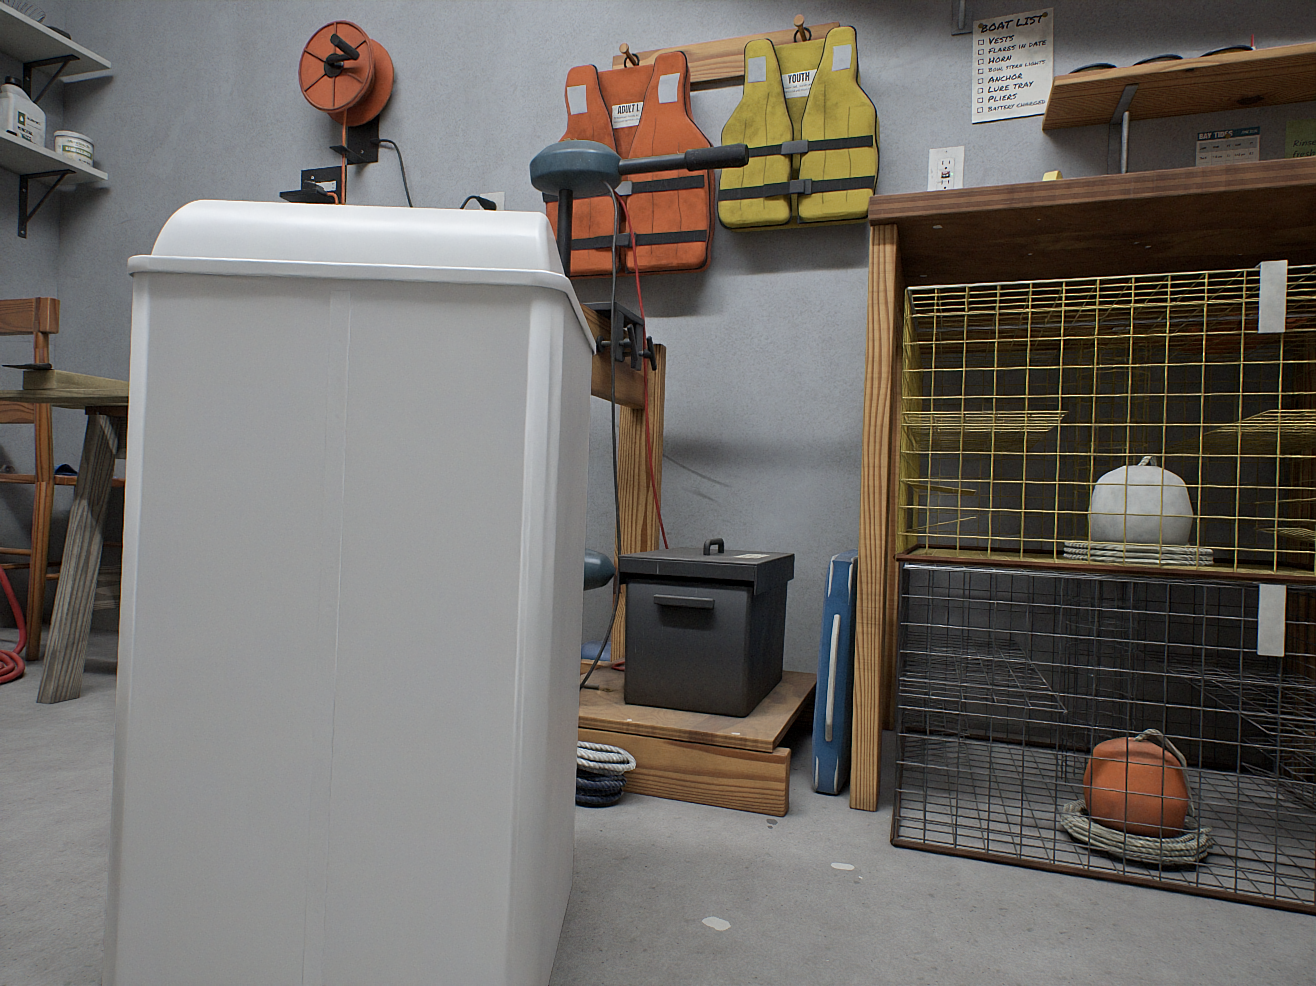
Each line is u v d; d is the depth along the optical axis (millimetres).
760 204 1785
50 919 843
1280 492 1552
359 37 2103
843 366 1814
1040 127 1695
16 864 961
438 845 659
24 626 1965
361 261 675
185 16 2447
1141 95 1540
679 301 1939
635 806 1205
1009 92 1712
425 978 658
